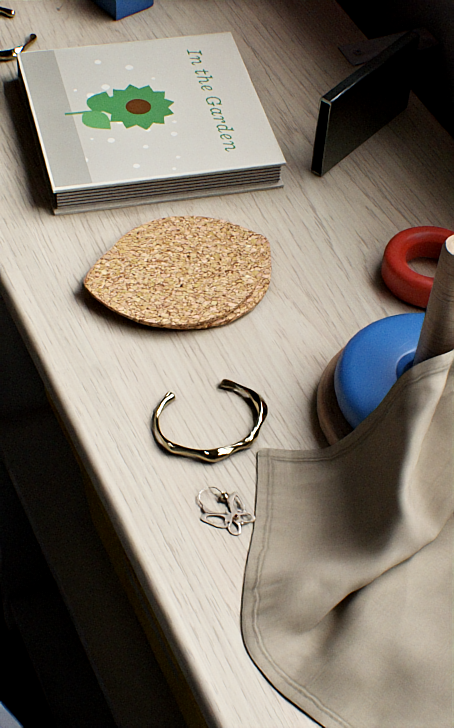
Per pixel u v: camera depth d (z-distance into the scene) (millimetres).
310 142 983
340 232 922
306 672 693
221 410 812
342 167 967
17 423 1161
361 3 1168
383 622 695
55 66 989
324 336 857
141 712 990
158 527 754
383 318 823
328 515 762
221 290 864
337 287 887
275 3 1096
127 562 895
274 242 912
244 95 979
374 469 752
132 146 935
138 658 1019
